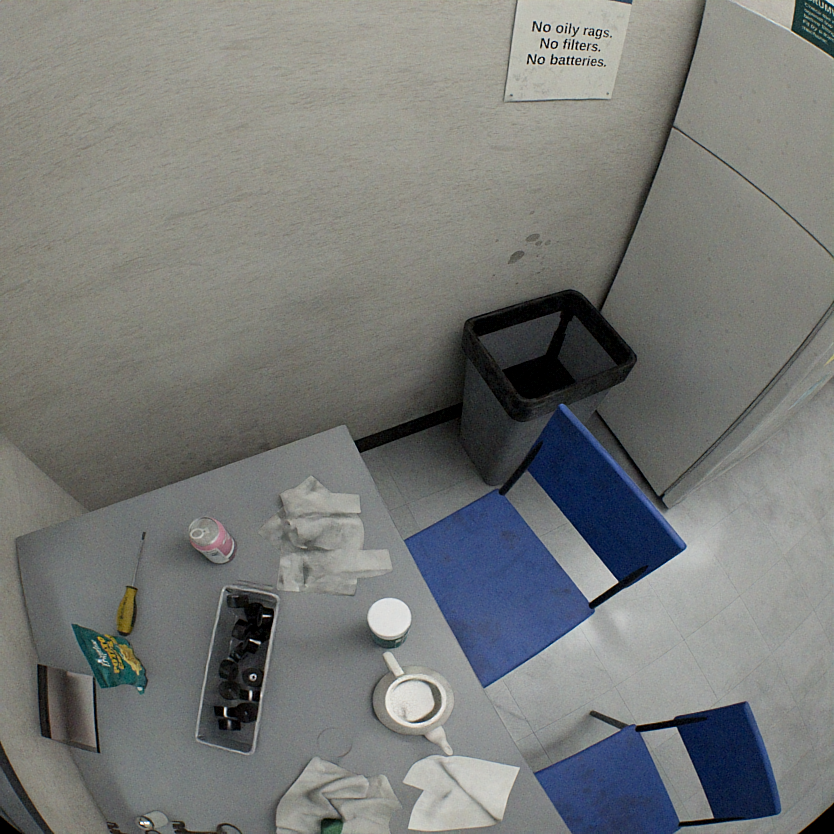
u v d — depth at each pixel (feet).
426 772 2.248
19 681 2.074
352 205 3.308
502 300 4.909
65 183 2.219
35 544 2.868
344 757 2.293
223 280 3.340
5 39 1.289
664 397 5.152
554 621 3.639
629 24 2.718
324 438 3.491
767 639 4.695
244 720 2.272
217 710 2.301
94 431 3.870
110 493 4.646
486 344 5.046
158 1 1.649
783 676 4.357
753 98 2.715
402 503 5.798
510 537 4.052
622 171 4.050
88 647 2.117
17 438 3.458
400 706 2.473
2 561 2.627
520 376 5.820
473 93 2.908
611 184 4.142
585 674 4.652
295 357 4.314
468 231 3.963
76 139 2.054
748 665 4.528
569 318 5.210
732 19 2.395
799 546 5.401
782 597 5.003
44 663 2.380
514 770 2.249
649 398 5.396
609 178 4.067
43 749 1.817
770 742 3.820
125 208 2.556
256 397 4.508
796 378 3.431
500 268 4.503
